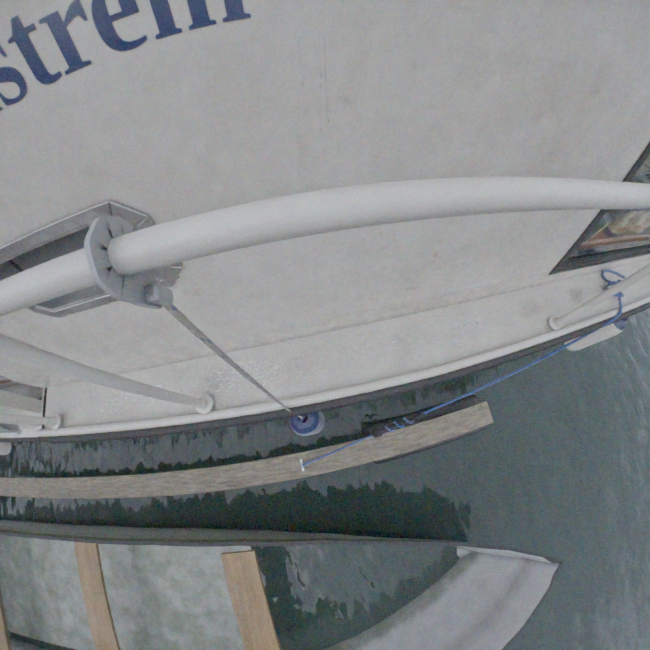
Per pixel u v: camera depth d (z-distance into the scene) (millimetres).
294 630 1454
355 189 148
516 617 1048
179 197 334
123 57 175
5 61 123
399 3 191
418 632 1292
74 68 162
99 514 1719
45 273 129
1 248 273
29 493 1425
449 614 1320
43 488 1463
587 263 800
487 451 2032
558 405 2167
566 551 1623
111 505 1766
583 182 163
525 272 740
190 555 1644
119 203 309
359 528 1810
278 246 462
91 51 158
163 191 318
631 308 828
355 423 2140
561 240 630
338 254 514
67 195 268
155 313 526
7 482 1426
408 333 814
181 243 140
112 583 1458
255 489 1916
